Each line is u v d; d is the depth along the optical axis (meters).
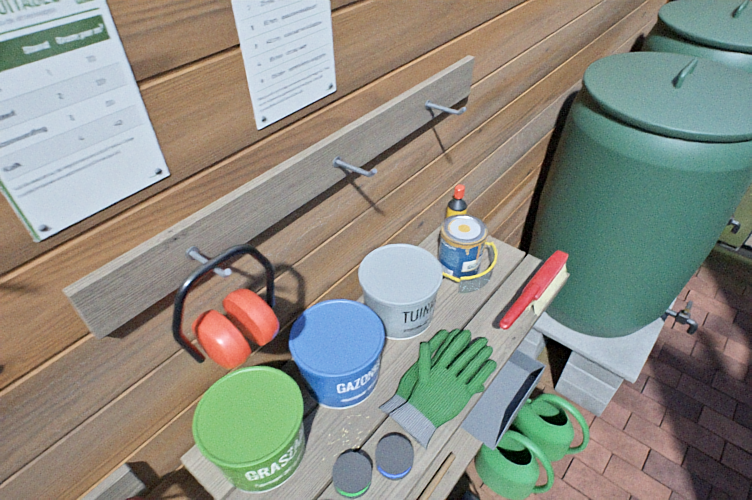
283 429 0.705
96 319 0.542
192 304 0.672
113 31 0.438
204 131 0.563
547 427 1.642
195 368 0.737
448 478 1.160
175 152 0.545
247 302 0.645
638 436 1.810
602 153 1.301
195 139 0.558
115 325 0.566
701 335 2.145
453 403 0.834
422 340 0.969
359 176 0.854
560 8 1.227
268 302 0.691
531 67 1.250
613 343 1.719
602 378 1.737
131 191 0.522
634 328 1.658
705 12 1.705
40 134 0.429
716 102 1.210
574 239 1.492
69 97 0.434
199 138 0.562
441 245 1.059
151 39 0.470
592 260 1.480
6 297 0.470
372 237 0.989
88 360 0.578
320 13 0.618
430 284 0.913
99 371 0.598
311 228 0.811
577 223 1.459
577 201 1.431
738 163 1.195
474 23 0.930
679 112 1.177
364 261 0.957
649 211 1.300
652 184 1.253
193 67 0.519
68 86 0.429
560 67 1.423
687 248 1.373
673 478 1.698
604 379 1.733
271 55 0.587
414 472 0.780
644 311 1.578
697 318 2.216
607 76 1.329
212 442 0.692
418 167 1.010
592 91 1.300
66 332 0.538
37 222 0.460
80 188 0.478
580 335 1.745
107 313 0.550
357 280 1.021
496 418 1.268
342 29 0.664
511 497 1.634
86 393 0.597
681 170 1.205
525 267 1.117
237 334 0.620
